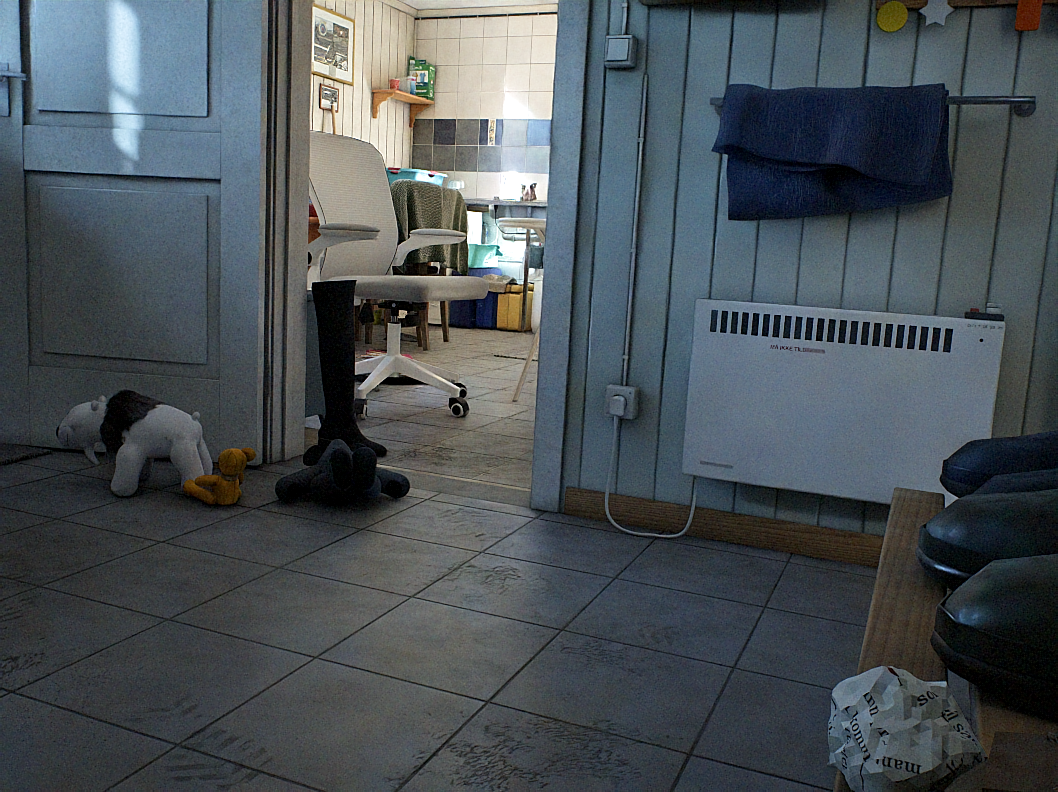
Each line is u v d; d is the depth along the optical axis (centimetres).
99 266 263.7
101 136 257.9
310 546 204.0
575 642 162.5
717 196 215.6
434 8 735.4
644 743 131.1
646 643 163.7
